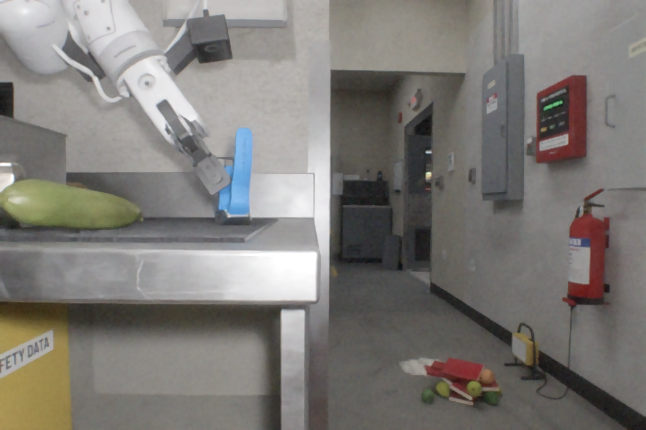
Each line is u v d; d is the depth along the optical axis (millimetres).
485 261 3157
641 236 1619
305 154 939
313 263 255
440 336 2958
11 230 350
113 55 473
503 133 2612
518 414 1814
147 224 487
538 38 2389
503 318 2841
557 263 2209
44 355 586
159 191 900
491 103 2794
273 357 915
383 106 7323
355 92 7298
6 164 357
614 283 1770
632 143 1438
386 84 6965
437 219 4403
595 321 1890
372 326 3209
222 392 912
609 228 1807
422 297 4253
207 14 509
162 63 508
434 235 4508
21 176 367
